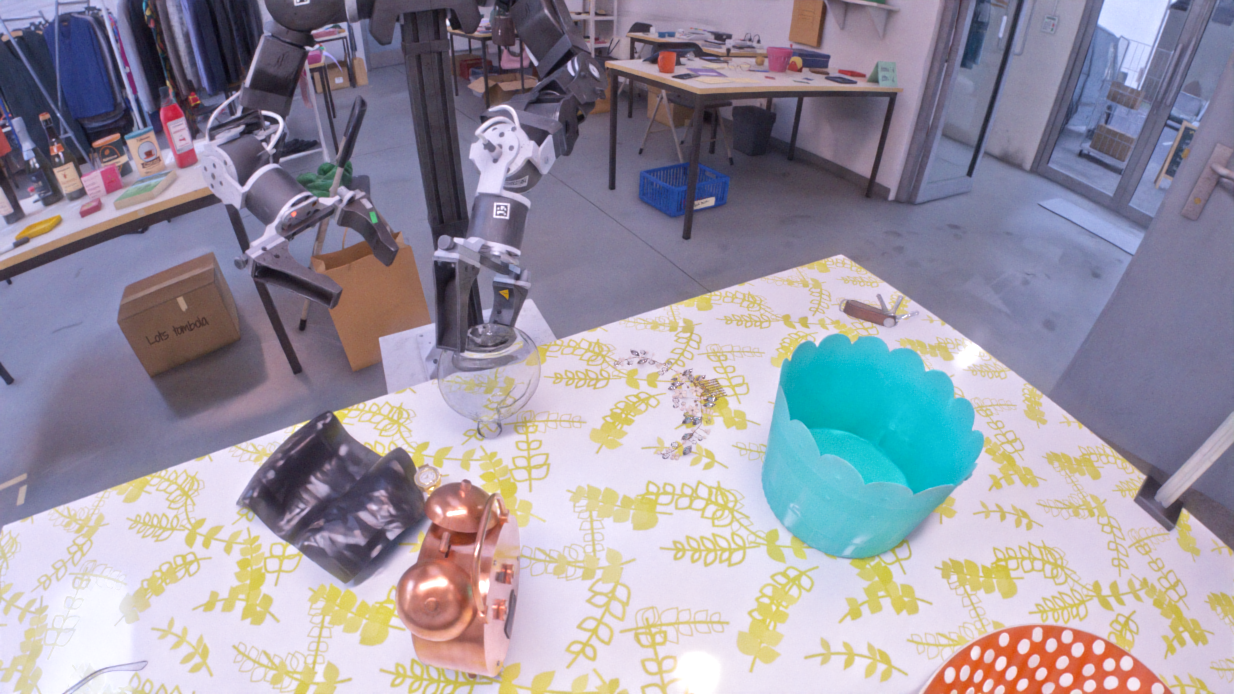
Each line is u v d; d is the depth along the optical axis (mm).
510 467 509
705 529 459
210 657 330
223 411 1523
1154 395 993
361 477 441
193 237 2590
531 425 554
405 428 544
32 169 1120
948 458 428
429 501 319
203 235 2603
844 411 536
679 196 2611
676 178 2908
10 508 1109
